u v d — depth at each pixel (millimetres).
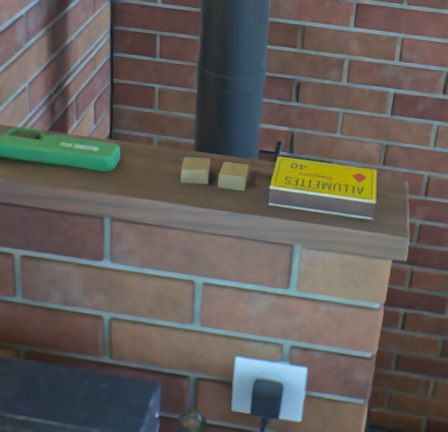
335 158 1911
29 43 1403
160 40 1853
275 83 1857
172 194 844
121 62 1884
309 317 866
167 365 915
